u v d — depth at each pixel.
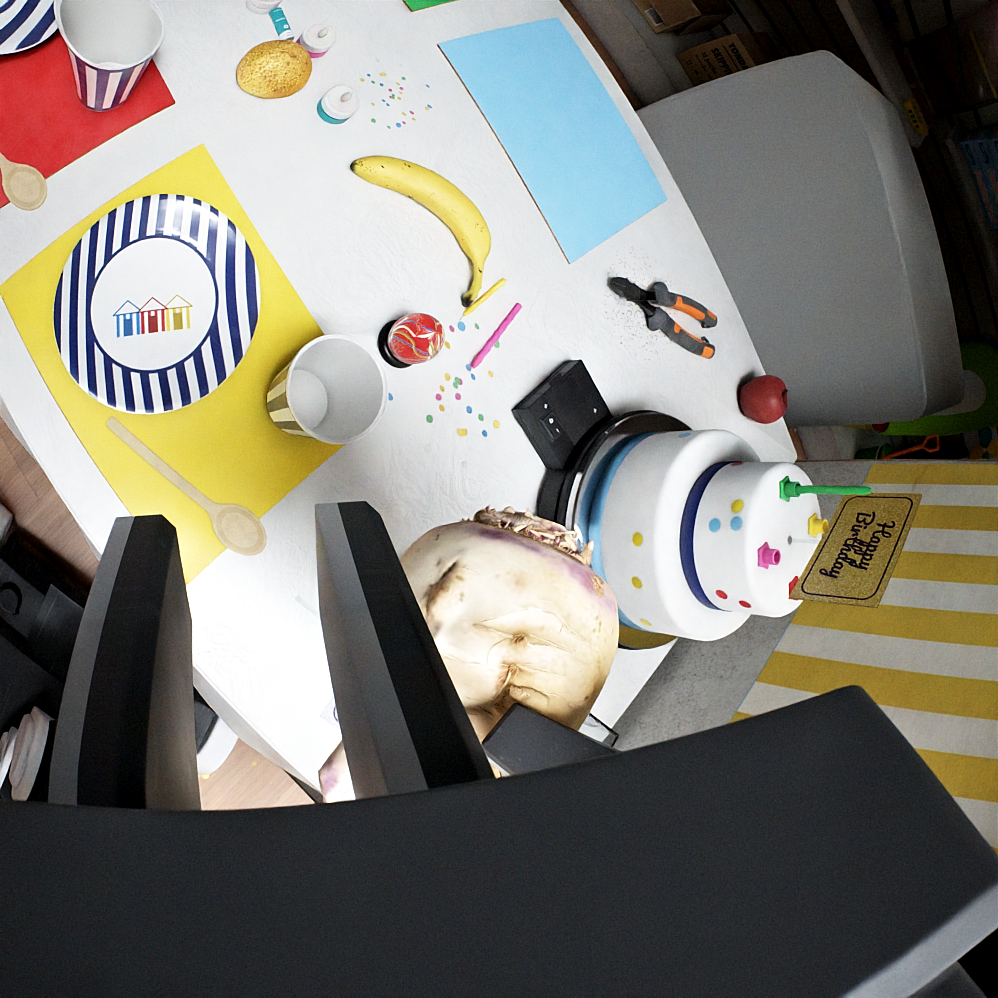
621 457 0.675
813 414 1.344
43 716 0.533
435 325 0.558
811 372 1.326
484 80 0.647
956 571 0.696
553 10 0.711
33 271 0.393
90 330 0.433
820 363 1.304
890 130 1.165
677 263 0.843
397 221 0.601
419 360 0.573
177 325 0.480
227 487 0.513
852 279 1.195
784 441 1.004
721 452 0.658
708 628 0.653
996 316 1.952
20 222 0.380
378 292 0.593
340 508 0.092
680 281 0.846
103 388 0.435
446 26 0.618
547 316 0.712
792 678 0.732
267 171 0.519
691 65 1.798
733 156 1.327
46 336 0.409
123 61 0.399
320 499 0.567
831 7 1.561
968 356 2.071
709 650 0.846
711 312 0.854
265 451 0.532
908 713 0.594
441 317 0.634
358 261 0.579
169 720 0.062
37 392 0.412
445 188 0.593
